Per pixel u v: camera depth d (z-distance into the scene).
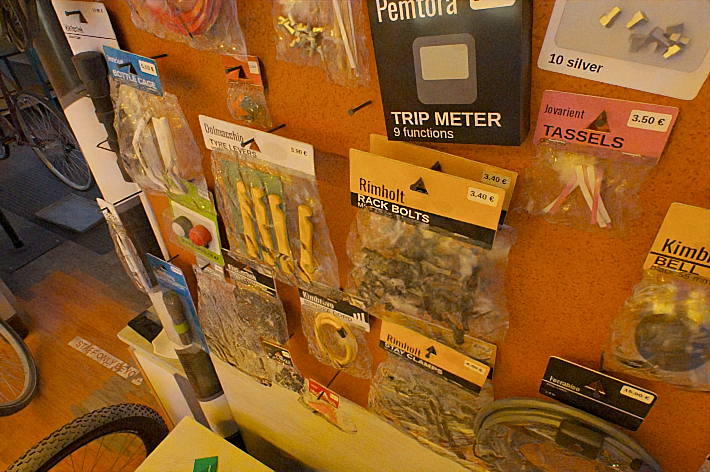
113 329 2.411
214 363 1.063
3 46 4.414
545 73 0.335
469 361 0.508
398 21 0.338
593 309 0.427
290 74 0.456
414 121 0.379
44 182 3.711
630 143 0.322
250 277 0.653
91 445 1.902
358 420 0.842
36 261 2.902
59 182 3.699
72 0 0.567
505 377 0.545
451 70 0.338
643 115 0.308
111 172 0.734
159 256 0.850
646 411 0.407
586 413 0.434
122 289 2.656
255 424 1.156
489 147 0.390
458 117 0.356
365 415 0.779
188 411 1.470
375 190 0.412
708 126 0.301
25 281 2.752
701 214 0.286
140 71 0.498
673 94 0.300
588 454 0.421
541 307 0.458
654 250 0.314
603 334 0.438
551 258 0.420
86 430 1.240
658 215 0.350
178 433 1.101
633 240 0.371
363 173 0.408
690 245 0.300
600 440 0.412
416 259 0.424
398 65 0.358
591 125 0.338
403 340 0.550
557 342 0.473
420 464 0.813
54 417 2.013
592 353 0.457
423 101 0.364
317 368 0.782
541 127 0.348
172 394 1.455
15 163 4.023
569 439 0.423
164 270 0.796
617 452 0.421
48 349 2.323
